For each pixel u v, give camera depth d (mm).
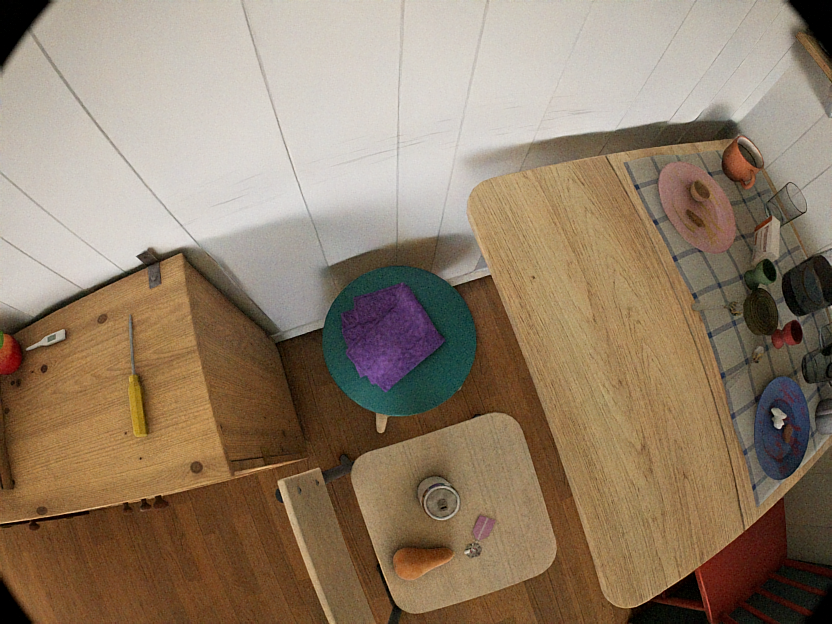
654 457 590
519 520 829
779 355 645
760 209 730
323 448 1276
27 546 1054
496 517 830
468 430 873
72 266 554
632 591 534
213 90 397
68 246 506
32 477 530
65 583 1042
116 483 550
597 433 597
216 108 425
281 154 556
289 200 672
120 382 593
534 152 777
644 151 735
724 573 793
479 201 681
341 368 891
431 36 434
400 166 693
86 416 573
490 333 1393
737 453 594
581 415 603
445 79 518
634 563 546
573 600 1178
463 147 695
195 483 564
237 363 822
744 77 628
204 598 1112
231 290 900
